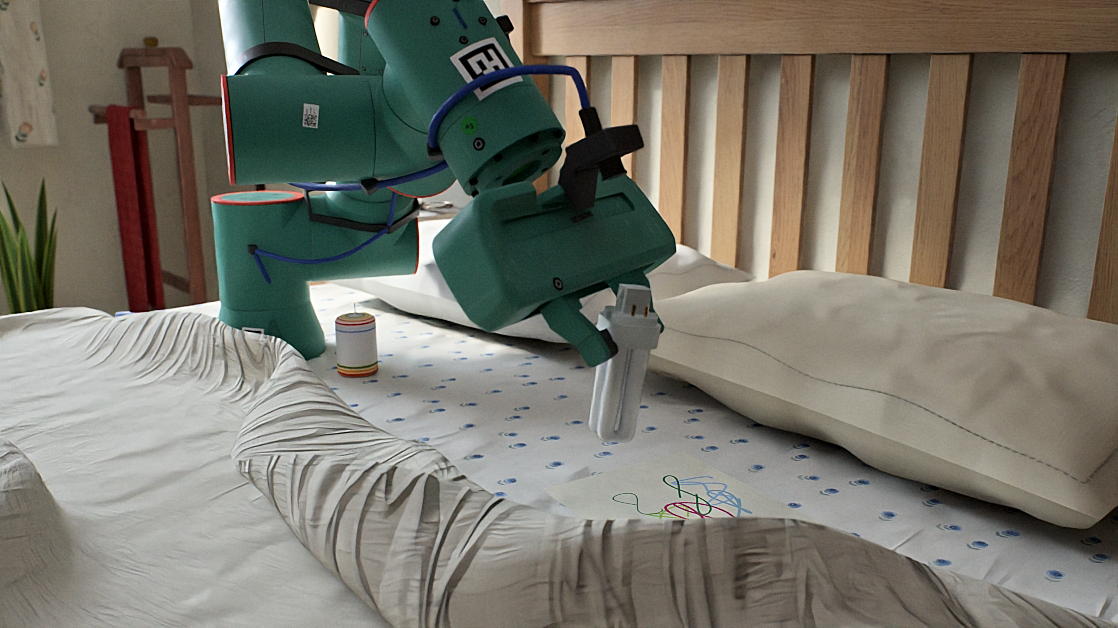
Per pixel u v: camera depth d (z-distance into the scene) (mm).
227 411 1026
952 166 1335
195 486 849
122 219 2852
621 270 633
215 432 970
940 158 1346
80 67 2976
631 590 575
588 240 623
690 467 937
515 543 593
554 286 576
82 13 2951
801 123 1498
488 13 641
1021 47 1236
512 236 577
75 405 1046
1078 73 1256
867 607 566
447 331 1411
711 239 1667
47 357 1212
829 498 872
